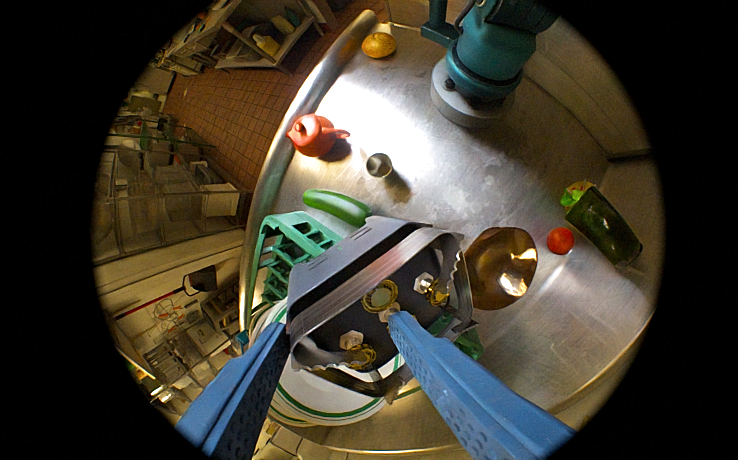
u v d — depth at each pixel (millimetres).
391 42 194
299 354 54
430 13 103
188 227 941
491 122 202
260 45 652
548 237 211
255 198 317
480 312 299
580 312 143
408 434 244
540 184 221
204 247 926
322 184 316
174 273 670
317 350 60
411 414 307
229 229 1269
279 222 252
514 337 250
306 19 671
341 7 754
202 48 454
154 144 708
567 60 78
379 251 104
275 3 469
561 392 88
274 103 1180
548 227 232
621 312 72
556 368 124
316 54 985
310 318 63
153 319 555
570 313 162
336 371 80
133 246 429
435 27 125
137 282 374
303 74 1059
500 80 124
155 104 1875
